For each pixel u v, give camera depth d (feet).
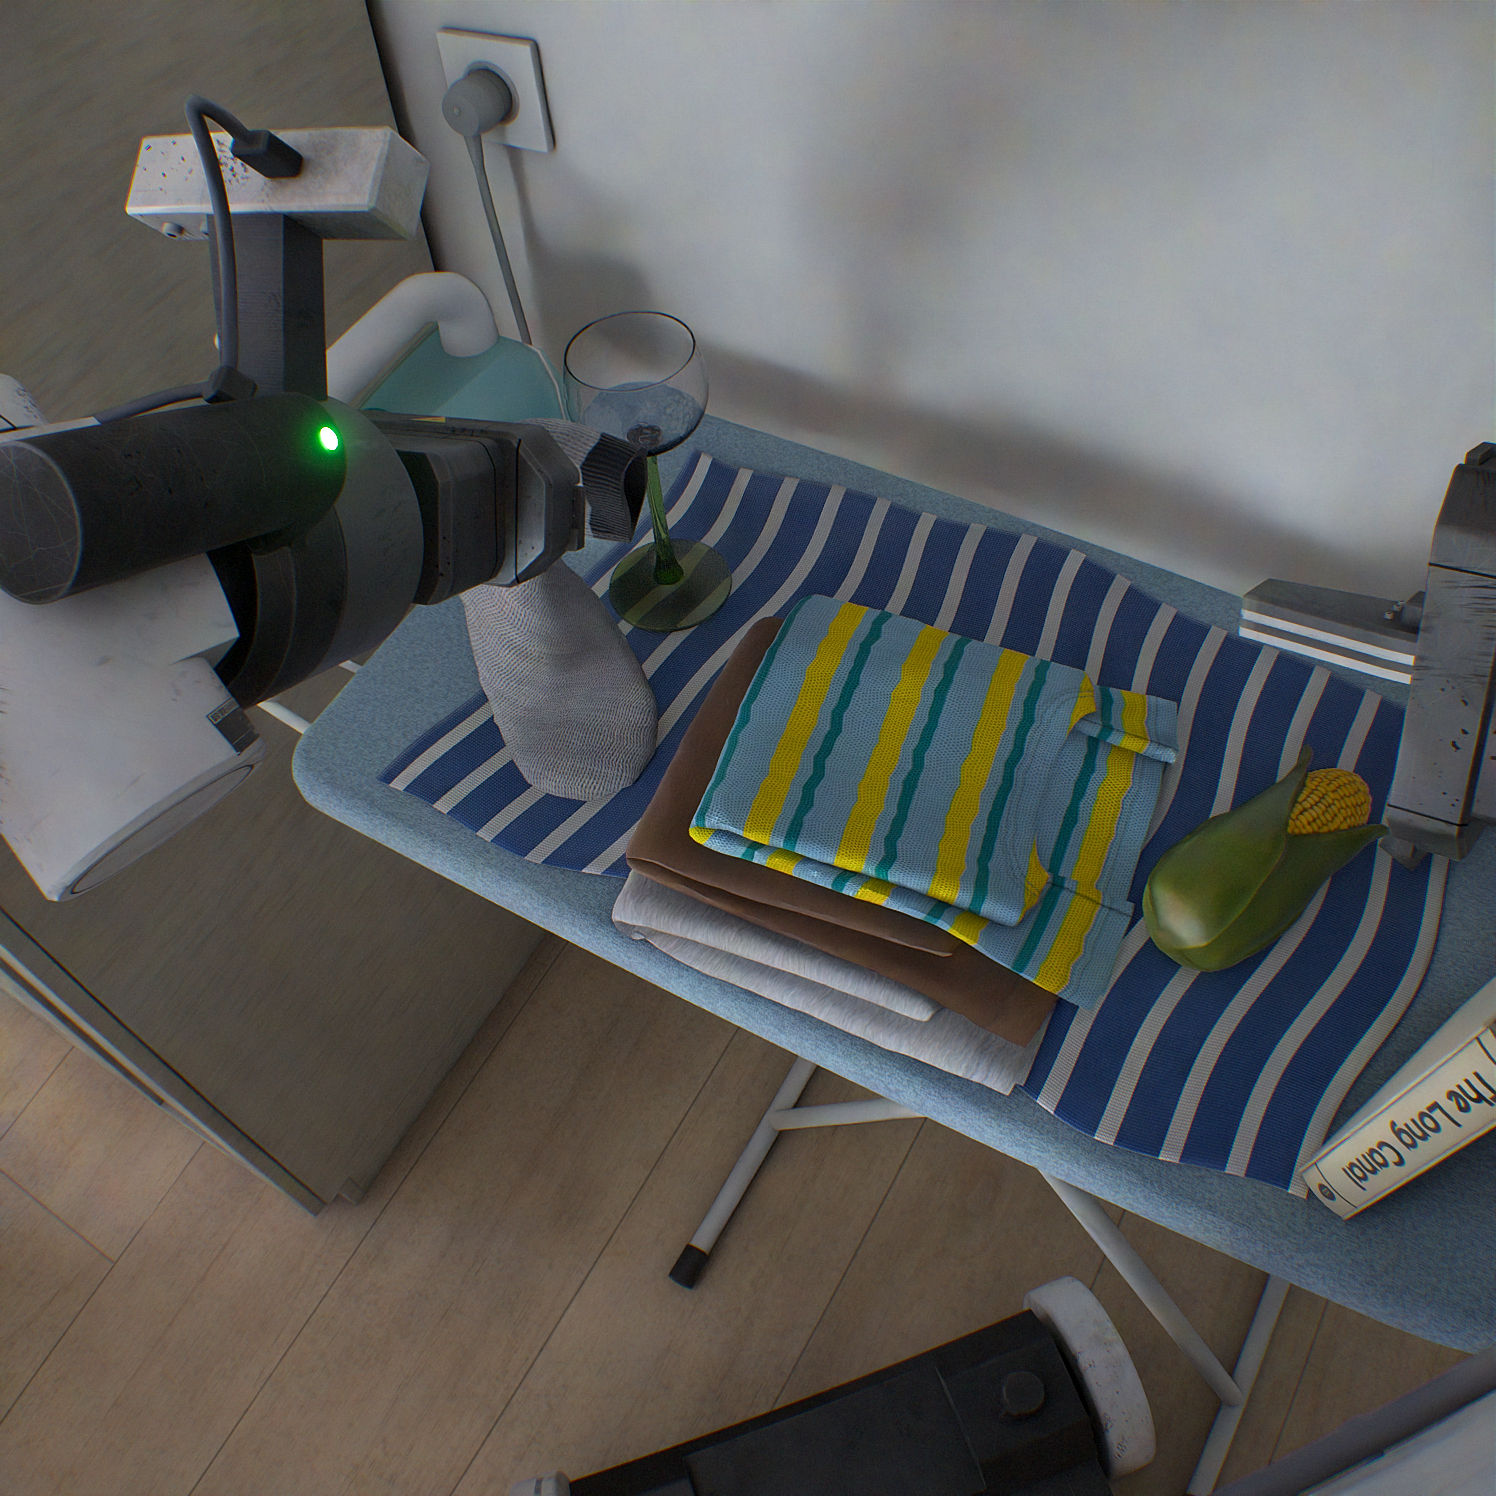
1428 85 1.755
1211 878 1.833
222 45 2.309
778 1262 4.487
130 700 0.904
